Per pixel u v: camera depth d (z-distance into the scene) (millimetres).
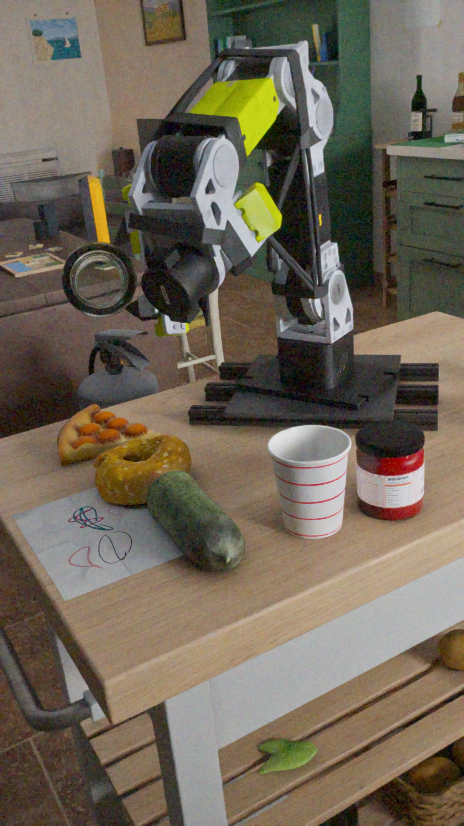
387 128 4276
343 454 702
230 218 750
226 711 715
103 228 2443
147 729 1089
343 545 724
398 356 1079
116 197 4203
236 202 752
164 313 754
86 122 7413
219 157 699
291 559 711
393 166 4319
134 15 6495
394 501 741
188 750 688
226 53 805
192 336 4121
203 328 4230
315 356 960
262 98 754
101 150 7570
